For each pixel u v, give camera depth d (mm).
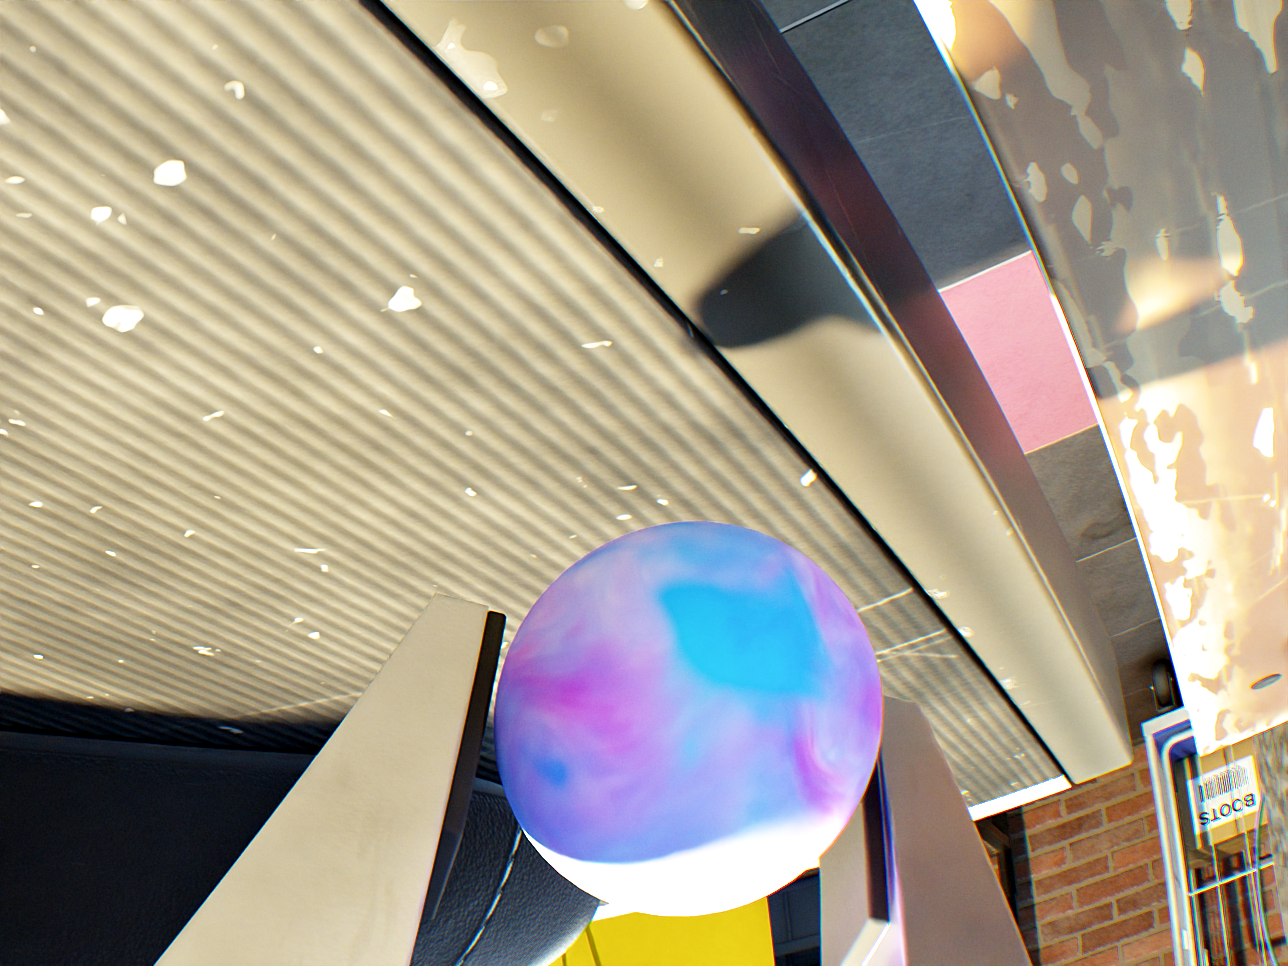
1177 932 2199
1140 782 3032
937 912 108
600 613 123
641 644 118
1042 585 244
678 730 114
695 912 121
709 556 122
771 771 112
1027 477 269
